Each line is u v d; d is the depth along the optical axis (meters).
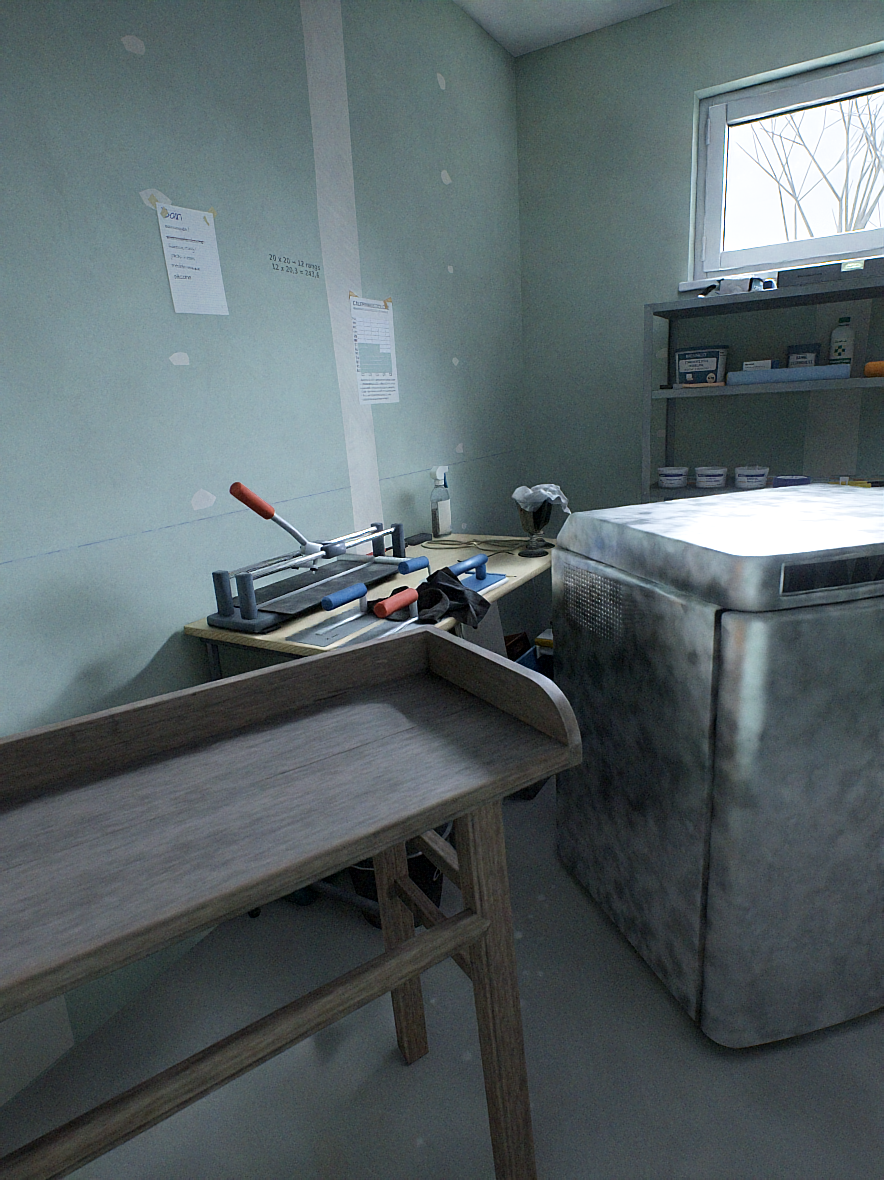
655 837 1.358
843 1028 1.331
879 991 1.310
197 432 1.520
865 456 2.406
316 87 1.745
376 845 0.753
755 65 2.277
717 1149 1.134
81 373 1.283
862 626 1.073
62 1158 0.630
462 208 2.410
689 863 1.261
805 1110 1.186
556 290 2.798
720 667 1.103
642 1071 1.271
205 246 1.496
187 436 1.498
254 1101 1.260
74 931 0.626
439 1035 1.368
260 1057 0.730
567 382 2.873
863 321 2.308
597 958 1.530
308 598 1.548
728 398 2.579
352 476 2.005
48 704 1.282
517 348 2.889
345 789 0.831
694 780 1.211
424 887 1.611
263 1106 1.250
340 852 0.728
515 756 0.882
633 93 2.477
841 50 2.157
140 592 1.430
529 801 2.136
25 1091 1.305
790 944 1.216
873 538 1.112
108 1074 1.329
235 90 1.530
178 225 1.433
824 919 1.217
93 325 1.295
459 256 2.420
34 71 1.168
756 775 1.110
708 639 1.121
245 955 1.599
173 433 1.467
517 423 2.952
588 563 1.455
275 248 1.672
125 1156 1.179
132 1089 0.678
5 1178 0.607
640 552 1.292
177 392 1.467
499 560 1.941
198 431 1.522
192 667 1.563
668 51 2.390
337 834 0.744
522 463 3.032
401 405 2.190
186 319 1.471
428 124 2.187
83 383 1.288
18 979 0.576
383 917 1.224
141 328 1.381
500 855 0.875
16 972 0.583
